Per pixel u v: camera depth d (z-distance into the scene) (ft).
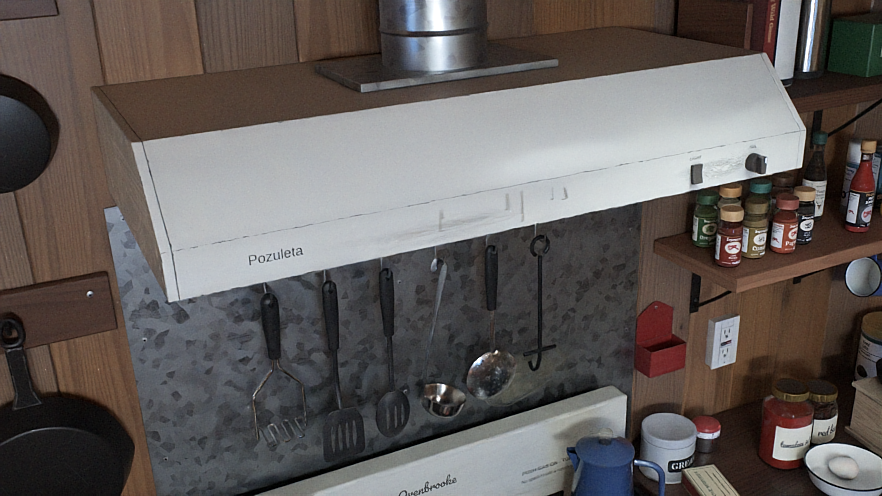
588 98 3.851
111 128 3.621
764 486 5.990
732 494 5.746
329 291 4.778
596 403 5.883
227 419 4.988
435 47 3.937
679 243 5.892
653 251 6.019
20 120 3.844
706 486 5.831
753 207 5.481
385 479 5.287
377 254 3.381
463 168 3.514
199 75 4.295
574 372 6.036
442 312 5.396
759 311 6.694
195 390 4.844
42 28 3.963
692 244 5.867
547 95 3.790
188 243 3.054
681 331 6.392
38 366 4.446
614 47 4.596
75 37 4.033
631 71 3.996
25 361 4.249
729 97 4.108
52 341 4.359
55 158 4.163
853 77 5.520
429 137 3.524
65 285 4.298
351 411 5.033
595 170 3.707
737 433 6.574
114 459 4.527
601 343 6.059
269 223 3.173
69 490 4.485
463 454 5.492
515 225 3.619
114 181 3.952
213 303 4.726
